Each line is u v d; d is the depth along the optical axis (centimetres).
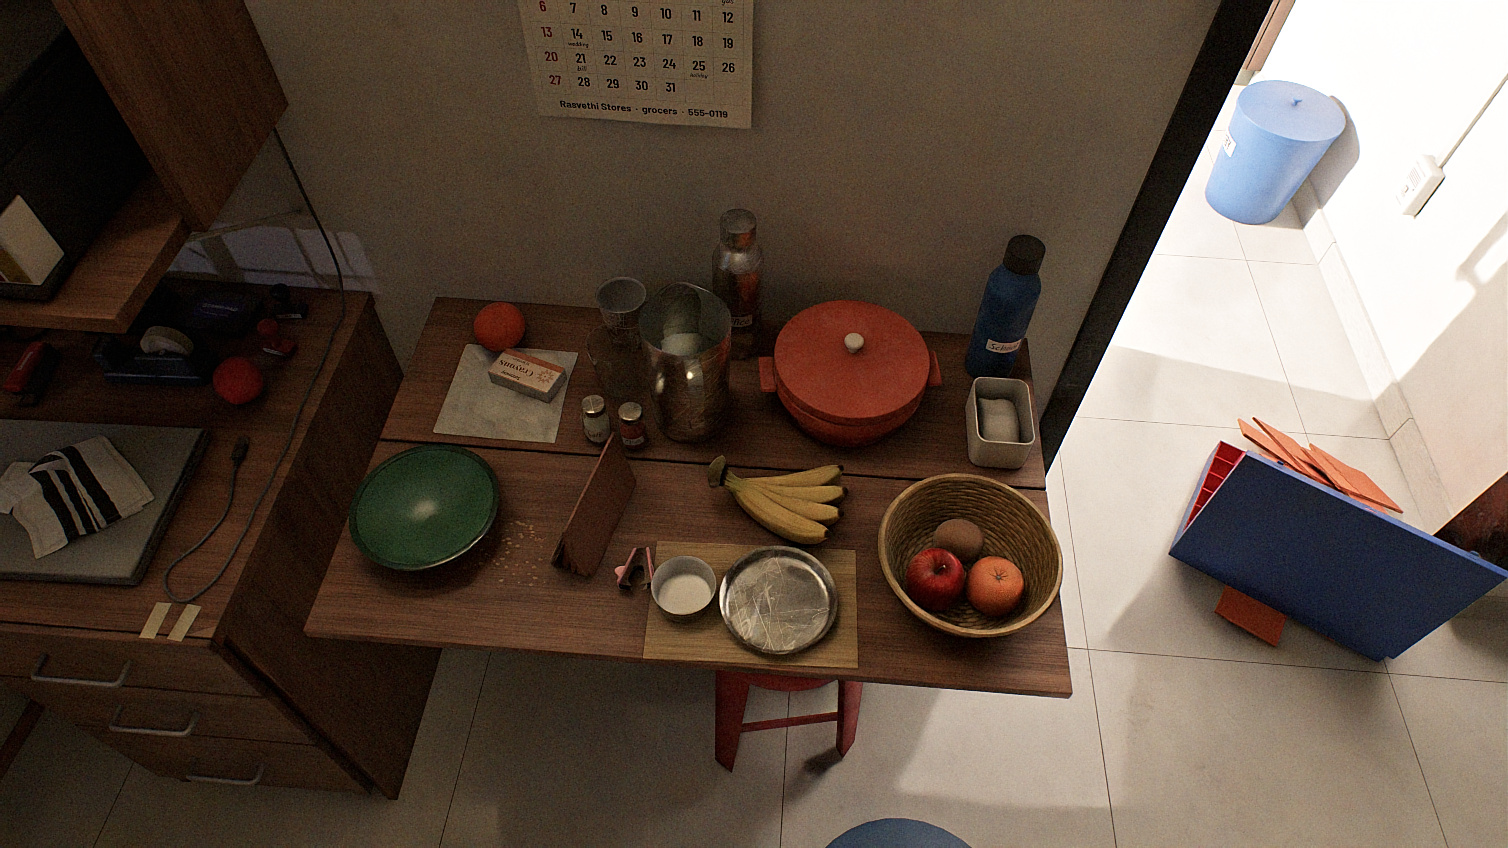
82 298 93.8
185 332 129.5
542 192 125.6
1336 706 184.2
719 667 109.2
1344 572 174.8
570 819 168.6
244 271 142.4
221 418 128.4
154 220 101.0
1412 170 219.1
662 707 181.3
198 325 136.5
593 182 123.6
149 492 118.0
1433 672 188.9
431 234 133.3
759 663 108.6
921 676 108.3
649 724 179.3
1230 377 235.2
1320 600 182.7
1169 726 181.2
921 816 170.2
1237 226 269.8
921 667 108.9
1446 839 169.7
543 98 112.6
